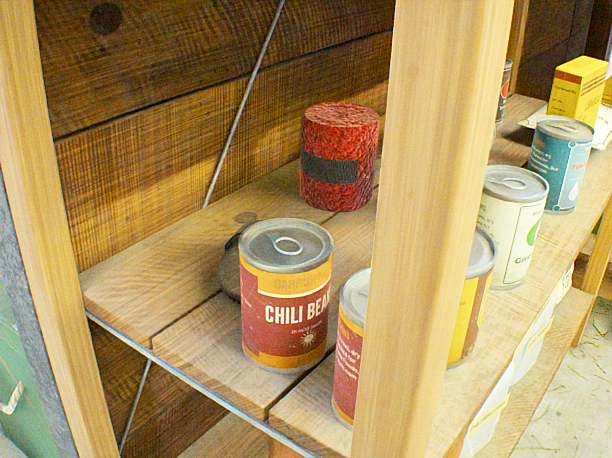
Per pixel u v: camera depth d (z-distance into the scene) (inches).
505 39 9.73
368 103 41.03
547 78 78.76
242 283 19.62
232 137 30.67
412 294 11.51
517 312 23.67
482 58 9.12
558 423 46.30
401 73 9.79
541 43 71.37
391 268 11.57
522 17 49.72
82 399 25.44
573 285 56.68
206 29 26.70
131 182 26.14
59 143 22.46
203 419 37.10
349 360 17.19
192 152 28.64
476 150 10.27
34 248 21.28
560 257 27.25
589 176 35.07
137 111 25.34
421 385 12.45
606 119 38.31
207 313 23.08
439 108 9.63
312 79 34.72
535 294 24.73
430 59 9.38
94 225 25.20
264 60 30.70
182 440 35.94
